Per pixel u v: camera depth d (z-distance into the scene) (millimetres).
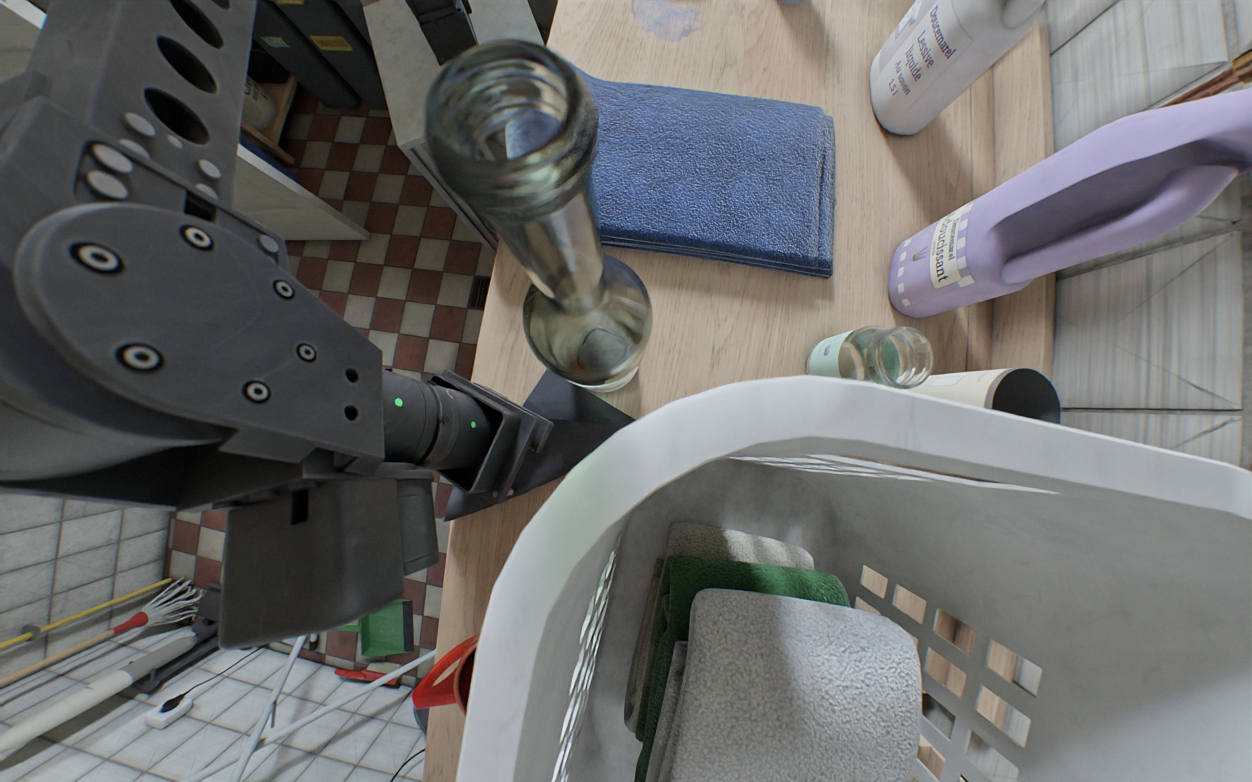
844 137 337
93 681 887
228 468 91
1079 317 258
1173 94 206
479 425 201
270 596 88
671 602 217
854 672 162
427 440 161
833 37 343
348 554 97
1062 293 273
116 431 51
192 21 110
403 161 1271
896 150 336
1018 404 241
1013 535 166
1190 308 193
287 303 84
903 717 154
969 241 236
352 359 105
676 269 329
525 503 318
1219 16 183
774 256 307
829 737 150
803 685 158
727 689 157
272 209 1022
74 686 858
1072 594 145
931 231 279
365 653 1139
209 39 109
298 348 85
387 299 1243
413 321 1238
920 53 269
